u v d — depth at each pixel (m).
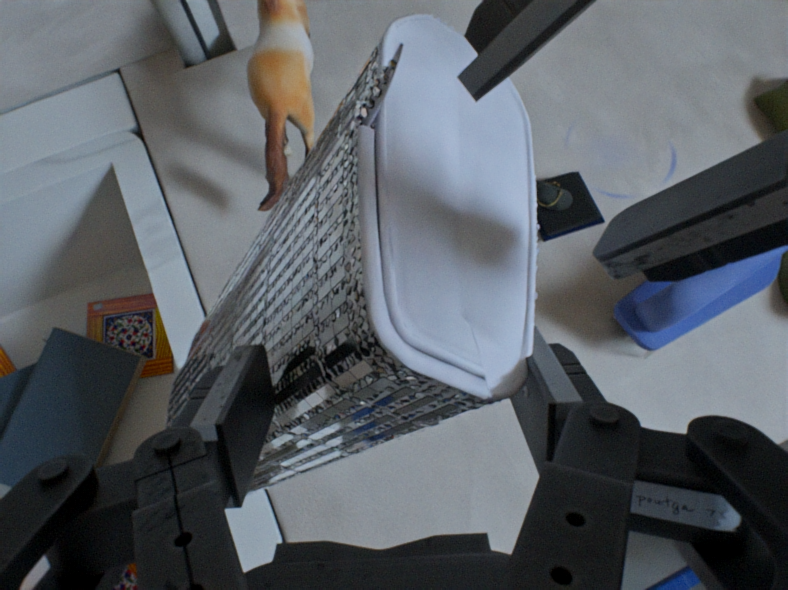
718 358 0.442
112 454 0.623
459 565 0.069
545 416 0.103
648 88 0.535
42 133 0.538
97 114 0.544
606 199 0.494
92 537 0.091
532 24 0.090
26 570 0.077
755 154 0.097
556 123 0.524
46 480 0.089
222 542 0.068
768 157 0.092
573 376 0.115
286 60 0.402
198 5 0.550
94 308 0.674
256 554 0.402
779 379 0.434
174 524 0.072
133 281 0.695
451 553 0.072
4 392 0.610
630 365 0.442
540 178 0.504
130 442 0.627
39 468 0.094
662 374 0.439
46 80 0.539
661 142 0.513
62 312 0.684
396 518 0.408
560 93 0.536
